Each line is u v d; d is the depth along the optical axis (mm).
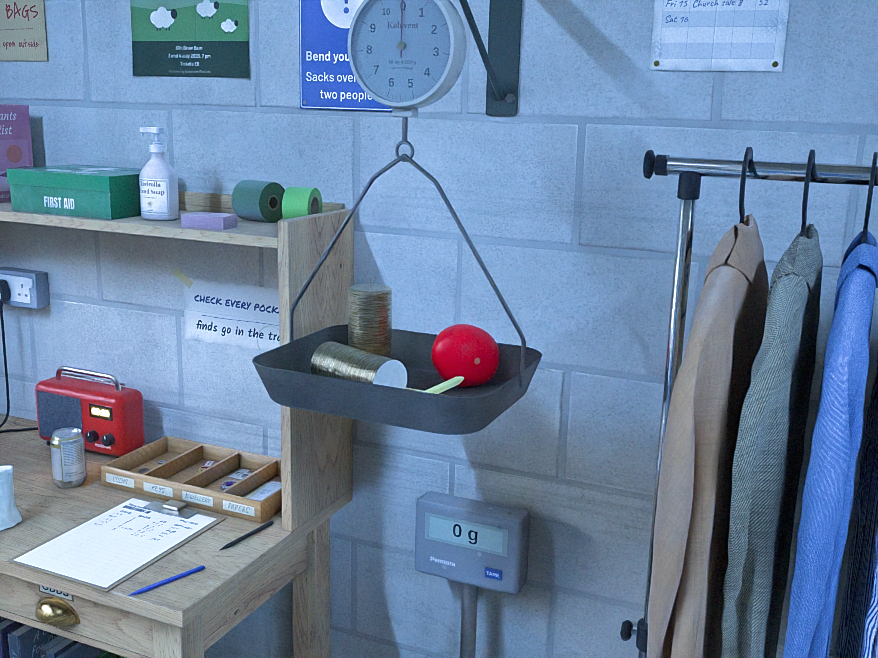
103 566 1622
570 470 1783
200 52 1925
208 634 1664
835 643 1644
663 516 1016
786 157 1515
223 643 2246
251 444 2085
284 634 2161
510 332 1776
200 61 1930
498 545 1758
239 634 2219
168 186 1814
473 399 1234
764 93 1510
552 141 1668
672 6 1536
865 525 1203
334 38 1794
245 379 2055
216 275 2029
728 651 1093
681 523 1003
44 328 2273
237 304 2018
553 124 1661
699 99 1552
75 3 2032
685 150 1577
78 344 2238
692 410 997
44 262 2228
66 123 2114
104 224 1811
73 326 2233
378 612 2038
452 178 1760
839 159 1484
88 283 2186
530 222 1715
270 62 1866
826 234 1514
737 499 1003
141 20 1968
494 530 1755
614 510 1763
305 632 2005
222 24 1890
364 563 2027
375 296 1472
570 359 1738
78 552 1669
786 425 1008
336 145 1845
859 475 1449
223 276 2022
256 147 1921
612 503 1762
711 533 1045
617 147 1622
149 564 1636
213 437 2125
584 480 1776
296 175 1896
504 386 1295
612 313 1688
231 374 2068
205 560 1661
